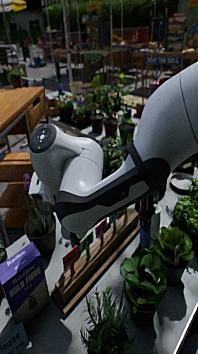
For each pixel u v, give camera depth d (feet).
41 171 1.522
